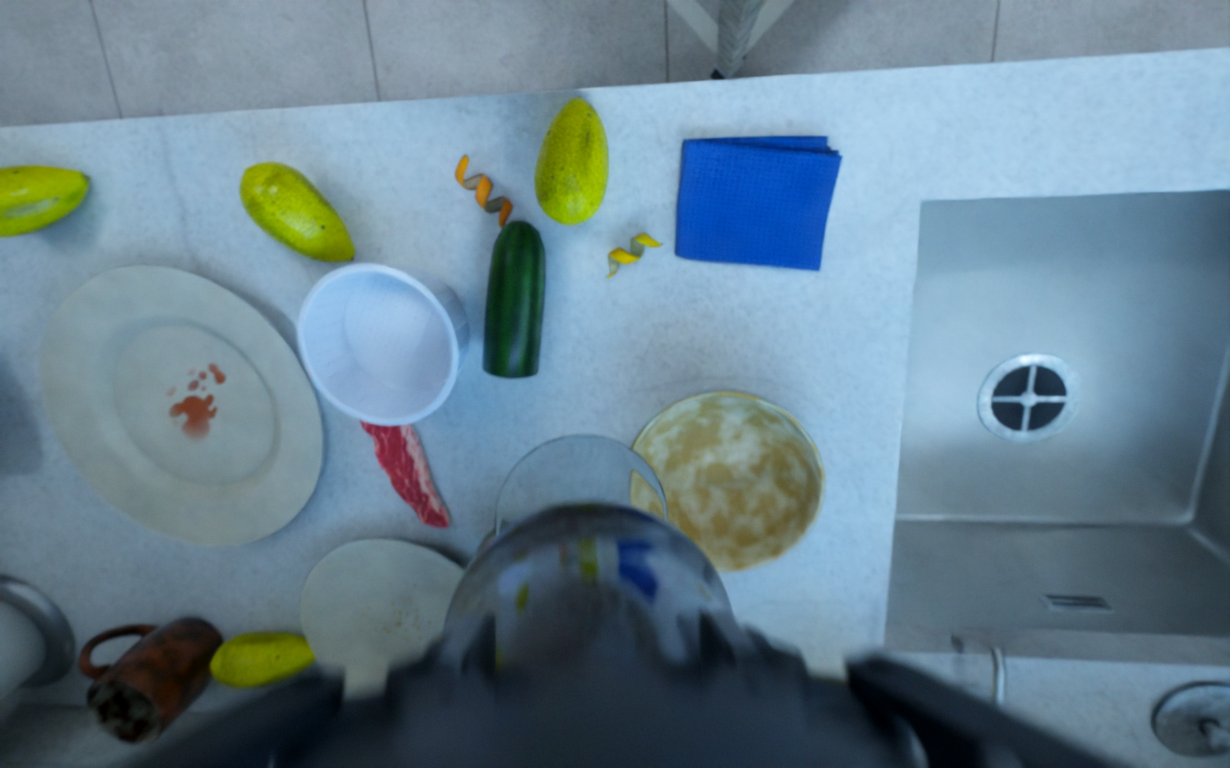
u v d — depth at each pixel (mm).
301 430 596
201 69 1428
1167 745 602
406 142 524
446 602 652
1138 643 610
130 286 571
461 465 609
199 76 1434
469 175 526
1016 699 614
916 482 804
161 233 573
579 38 1319
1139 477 769
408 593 654
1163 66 446
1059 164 472
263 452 623
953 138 476
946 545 766
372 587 657
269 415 610
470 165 523
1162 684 591
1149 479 768
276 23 1380
